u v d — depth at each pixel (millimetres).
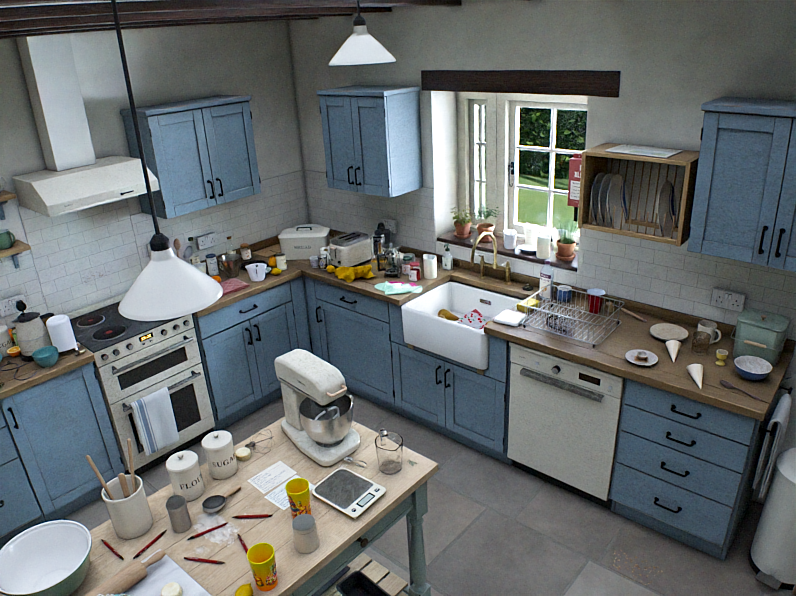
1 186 3114
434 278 3788
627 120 2899
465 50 3369
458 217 3916
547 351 2926
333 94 3710
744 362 2596
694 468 2630
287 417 2451
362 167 3779
